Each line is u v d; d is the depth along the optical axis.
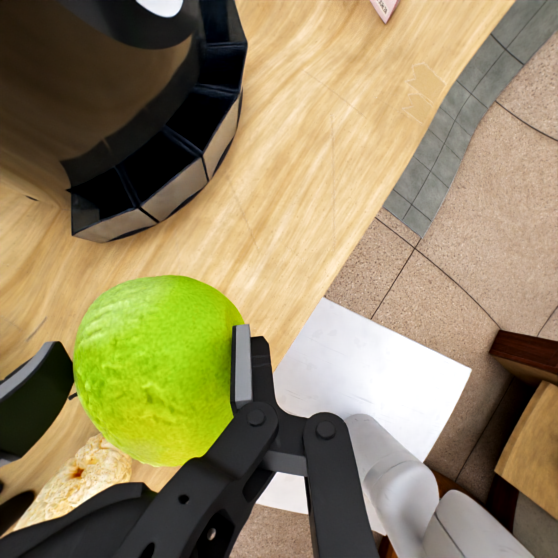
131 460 0.287
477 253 1.357
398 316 1.292
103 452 0.262
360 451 0.427
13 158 0.161
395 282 1.287
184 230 0.320
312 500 0.061
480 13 0.373
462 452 1.382
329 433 0.075
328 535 0.054
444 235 1.323
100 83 0.135
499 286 1.388
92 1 0.126
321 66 0.341
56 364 0.109
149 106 0.187
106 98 0.144
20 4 0.113
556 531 1.290
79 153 0.173
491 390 1.401
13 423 0.091
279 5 0.331
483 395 1.391
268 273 0.335
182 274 0.320
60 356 0.113
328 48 0.342
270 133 0.333
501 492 1.379
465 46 0.373
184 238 0.320
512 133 1.395
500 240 1.387
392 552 1.215
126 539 0.053
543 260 1.444
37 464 0.298
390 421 0.538
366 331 0.527
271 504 0.506
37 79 0.125
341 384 0.521
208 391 0.110
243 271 0.331
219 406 0.114
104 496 0.064
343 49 0.345
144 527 0.053
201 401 0.109
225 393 0.116
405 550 0.271
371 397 0.531
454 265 1.334
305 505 0.517
